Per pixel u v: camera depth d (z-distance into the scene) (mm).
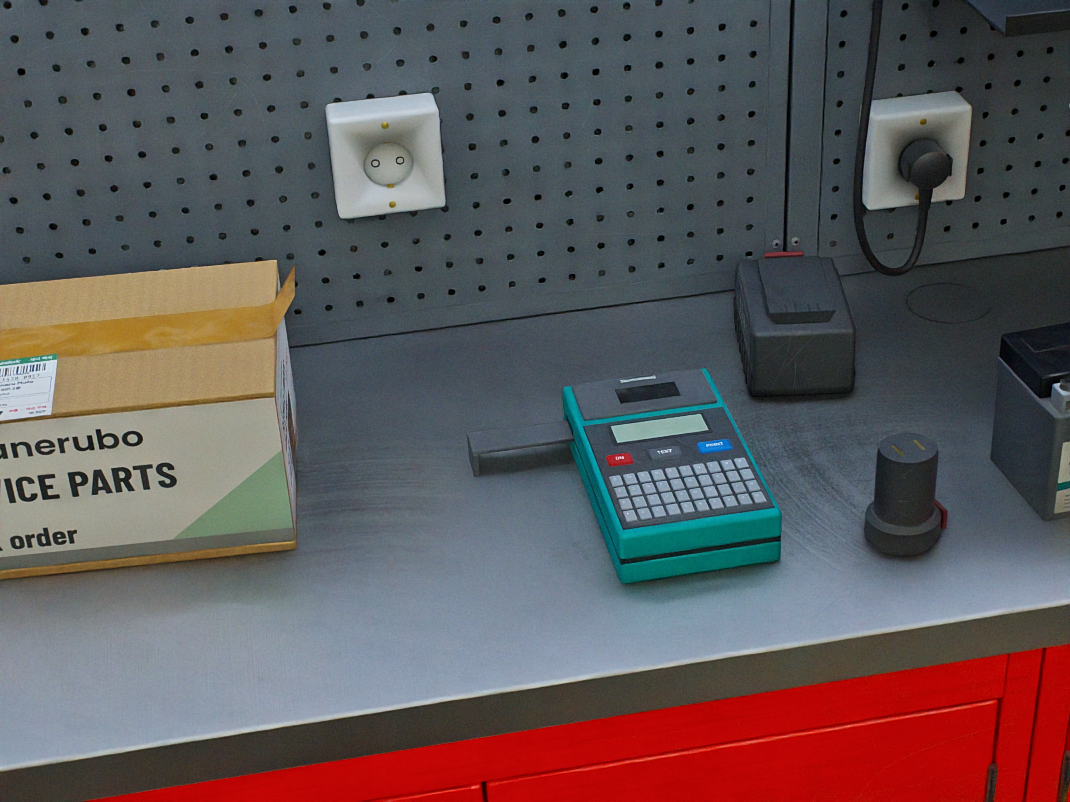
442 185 1403
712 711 1169
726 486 1221
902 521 1206
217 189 1410
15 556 1233
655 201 1484
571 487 1306
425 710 1120
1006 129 1509
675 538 1192
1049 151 1527
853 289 1536
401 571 1230
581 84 1419
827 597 1185
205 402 1188
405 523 1277
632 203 1481
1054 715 1227
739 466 1241
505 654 1151
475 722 1132
